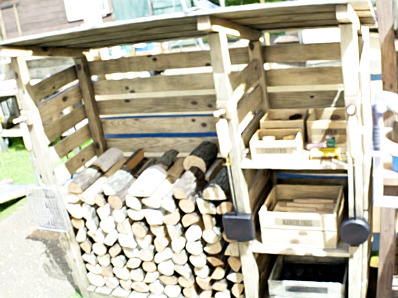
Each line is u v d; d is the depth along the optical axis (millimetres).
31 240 3460
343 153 1901
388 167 1798
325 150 1893
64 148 2596
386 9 1963
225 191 2116
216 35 1780
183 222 2242
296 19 1950
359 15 1791
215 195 2116
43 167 2377
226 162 1891
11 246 3410
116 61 2629
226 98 1868
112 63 2643
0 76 5680
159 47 7649
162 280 2455
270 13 1753
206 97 2521
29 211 3931
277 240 2085
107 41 2397
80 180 2429
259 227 2267
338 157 1843
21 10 8412
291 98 2356
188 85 2530
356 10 1677
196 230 2243
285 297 2188
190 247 2283
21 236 3537
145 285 2538
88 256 2587
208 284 2377
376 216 2546
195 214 2215
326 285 2083
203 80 2488
